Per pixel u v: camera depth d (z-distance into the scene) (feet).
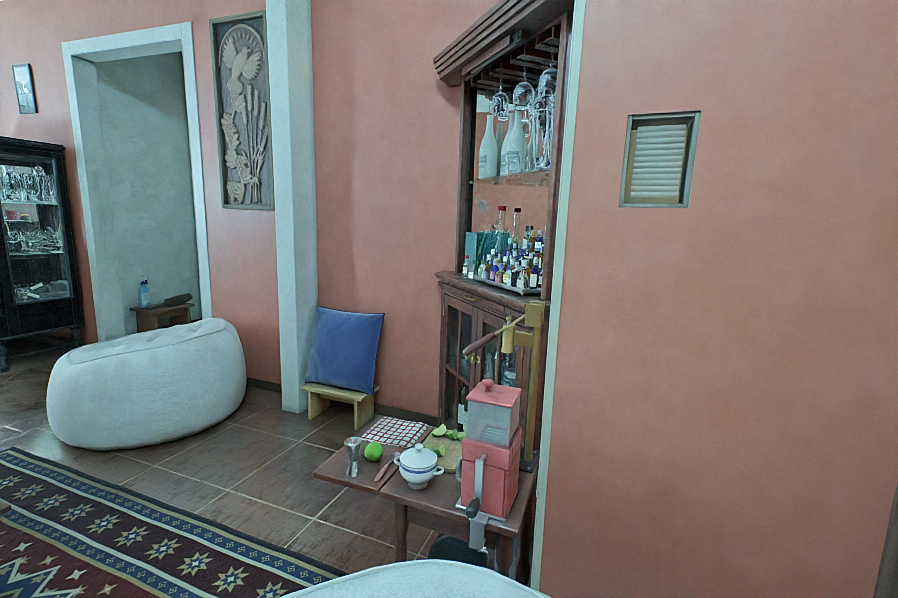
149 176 12.361
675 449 3.135
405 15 6.882
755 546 3.040
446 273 6.825
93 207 10.478
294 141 7.392
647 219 2.976
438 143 6.994
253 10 7.917
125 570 4.570
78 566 4.615
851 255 2.608
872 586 2.828
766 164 2.691
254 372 9.290
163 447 6.925
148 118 12.203
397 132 7.231
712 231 2.847
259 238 8.681
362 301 7.997
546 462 3.505
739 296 2.846
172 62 12.692
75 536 5.024
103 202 10.663
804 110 2.588
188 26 8.486
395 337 7.849
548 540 3.613
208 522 5.255
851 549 2.837
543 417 3.457
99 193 10.568
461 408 7.016
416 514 3.504
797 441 2.852
